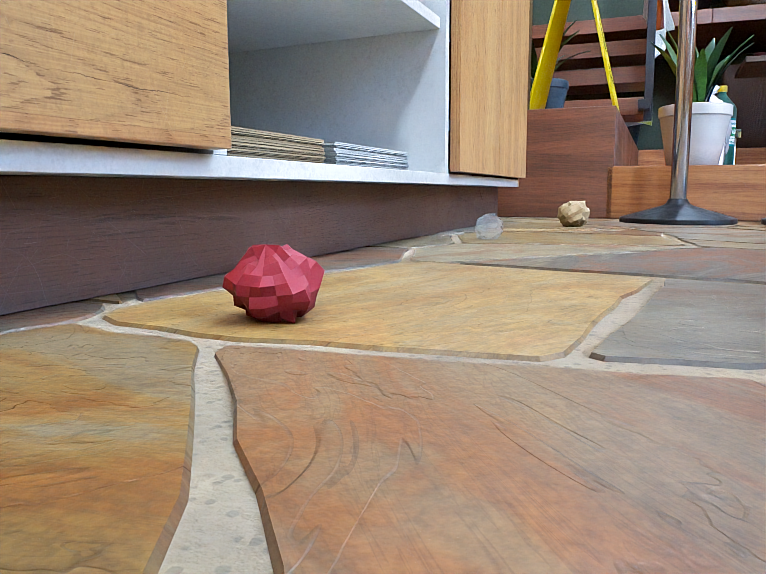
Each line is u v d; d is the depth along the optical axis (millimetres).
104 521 147
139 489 163
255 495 165
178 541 143
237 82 1187
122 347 315
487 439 197
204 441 202
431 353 309
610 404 228
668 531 142
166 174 459
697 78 1738
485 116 1190
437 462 180
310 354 302
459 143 1052
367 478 170
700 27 3442
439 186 1181
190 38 445
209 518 153
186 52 442
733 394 238
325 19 959
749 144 3461
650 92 2769
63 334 345
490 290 494
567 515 150
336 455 185
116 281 485
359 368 277
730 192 1673
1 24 316
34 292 420
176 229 543
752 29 3466
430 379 261
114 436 199
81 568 128
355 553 135
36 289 421
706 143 1727
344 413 221
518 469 175
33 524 145
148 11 407
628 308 428
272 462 181
